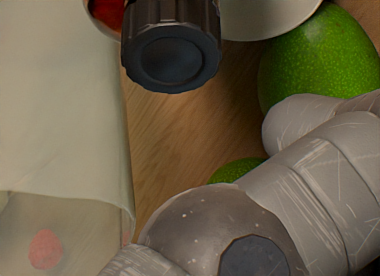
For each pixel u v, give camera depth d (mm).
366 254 175
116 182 712
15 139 686
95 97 659
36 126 678
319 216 170
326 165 174
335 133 178
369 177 174
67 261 771
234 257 162
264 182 172
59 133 682
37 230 748
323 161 174
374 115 180
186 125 674
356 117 180
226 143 684
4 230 749
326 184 172
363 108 188
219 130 676
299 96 250
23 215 737
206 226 165
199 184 711
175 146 687
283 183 171
